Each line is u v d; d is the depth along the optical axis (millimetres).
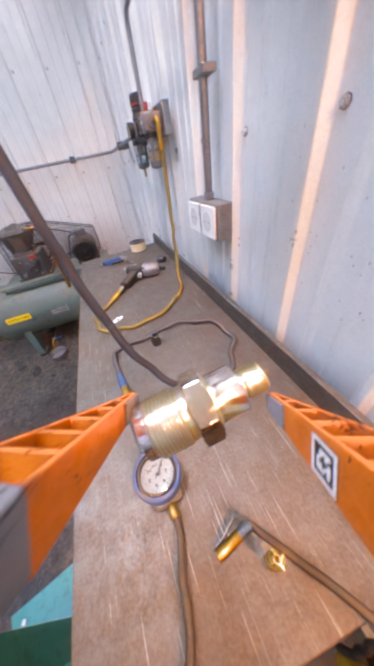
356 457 54
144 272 1015
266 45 346
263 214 491
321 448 69
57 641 622
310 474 352
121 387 524
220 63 455
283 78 343
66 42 1412
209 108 542
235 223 588
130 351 360
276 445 393
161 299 863
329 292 396
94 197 1969
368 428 71
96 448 79
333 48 258
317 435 72
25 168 1647
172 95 698
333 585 251
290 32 306
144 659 242
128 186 1949
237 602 263
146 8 658
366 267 320
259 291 606
